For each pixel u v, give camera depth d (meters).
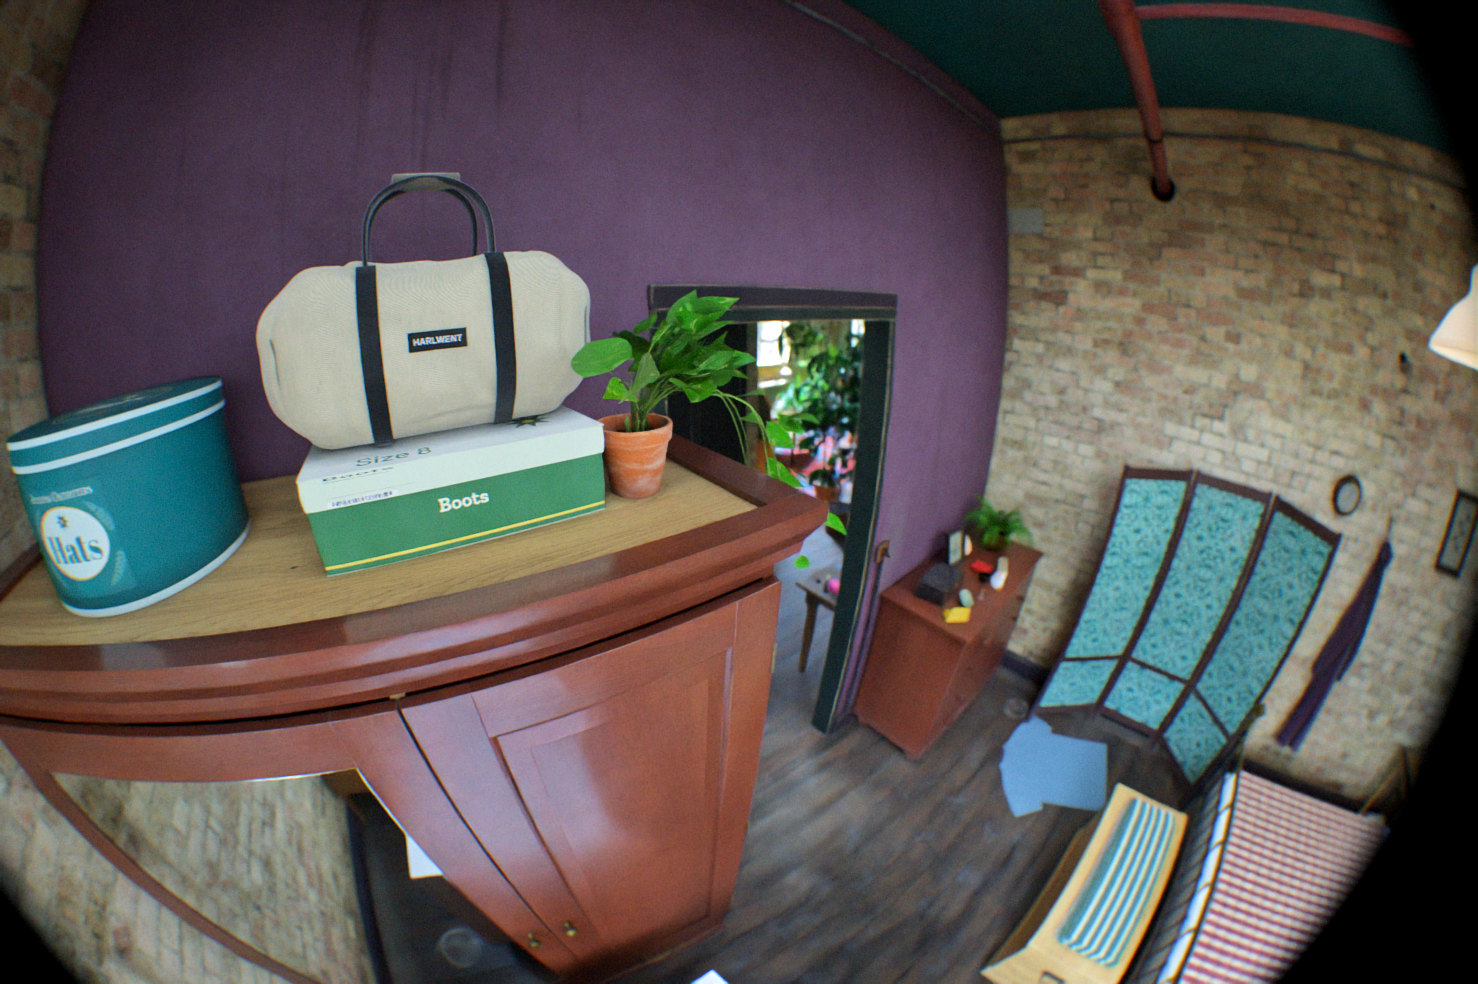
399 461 0.484
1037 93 1.579
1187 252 1.295
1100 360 1.853
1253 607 0.926
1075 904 0.590
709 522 0.616
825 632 3.120
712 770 0.706
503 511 0.569
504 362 0.564
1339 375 0.587
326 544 0.439
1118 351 1.752
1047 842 1.136
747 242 1.239
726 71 1.089
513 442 0.560
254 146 0.578
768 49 1.141
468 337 0.537
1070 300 1.953
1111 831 0.808
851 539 1.959
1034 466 2.280
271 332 0.414
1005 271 2.235
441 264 0.541
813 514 0.615
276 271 0.673
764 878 1.379
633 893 0.703
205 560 0.391
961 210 1.852
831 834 1.567
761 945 1.043
